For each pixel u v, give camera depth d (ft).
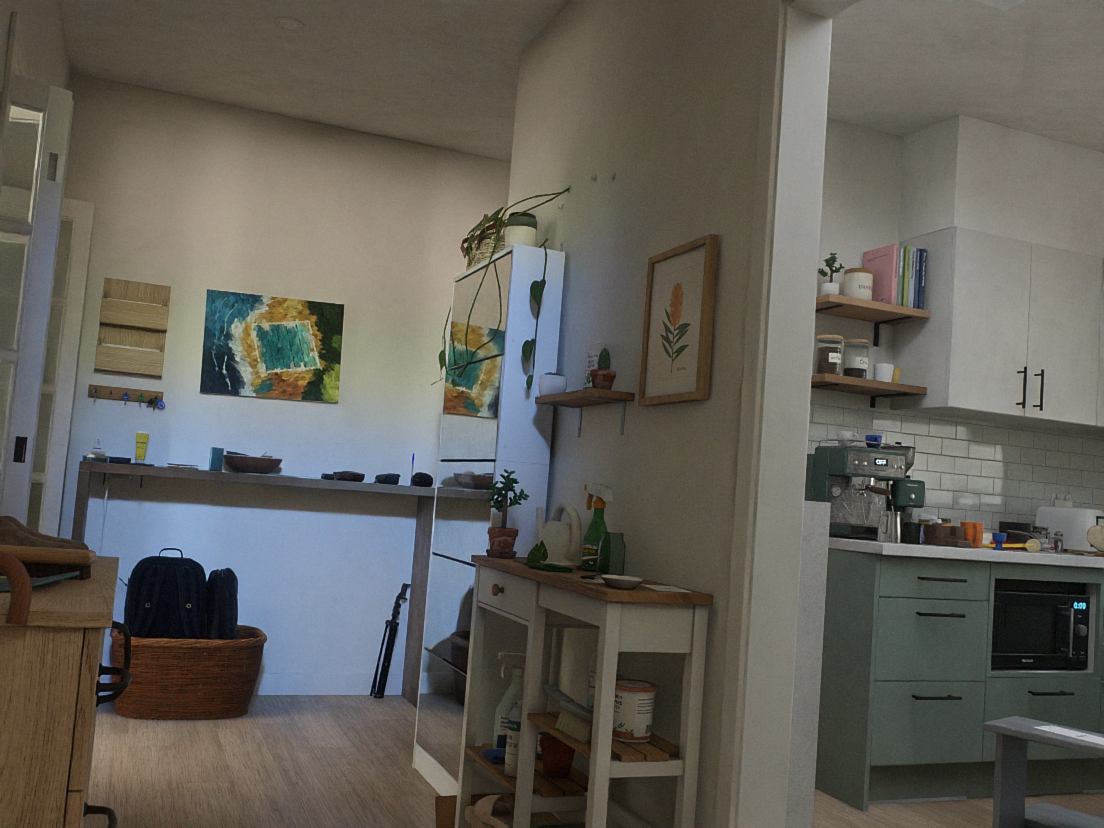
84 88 14.439
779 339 7.044
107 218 14.486
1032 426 14.848
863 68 12.317
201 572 14.079
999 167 13.675
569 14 11.187
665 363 8.164
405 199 16.132
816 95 7.242
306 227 15.532
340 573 15.523
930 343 13.524
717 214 7.810
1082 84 12.295
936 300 13.500
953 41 11.454
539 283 10.070
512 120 14.936
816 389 13.694
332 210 15.691
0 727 4.081
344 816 9.876
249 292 15.180
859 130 14.132
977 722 12.052
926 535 12.581
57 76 12.798
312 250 15.553
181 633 13.681
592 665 8.123
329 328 15.511
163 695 12.999
